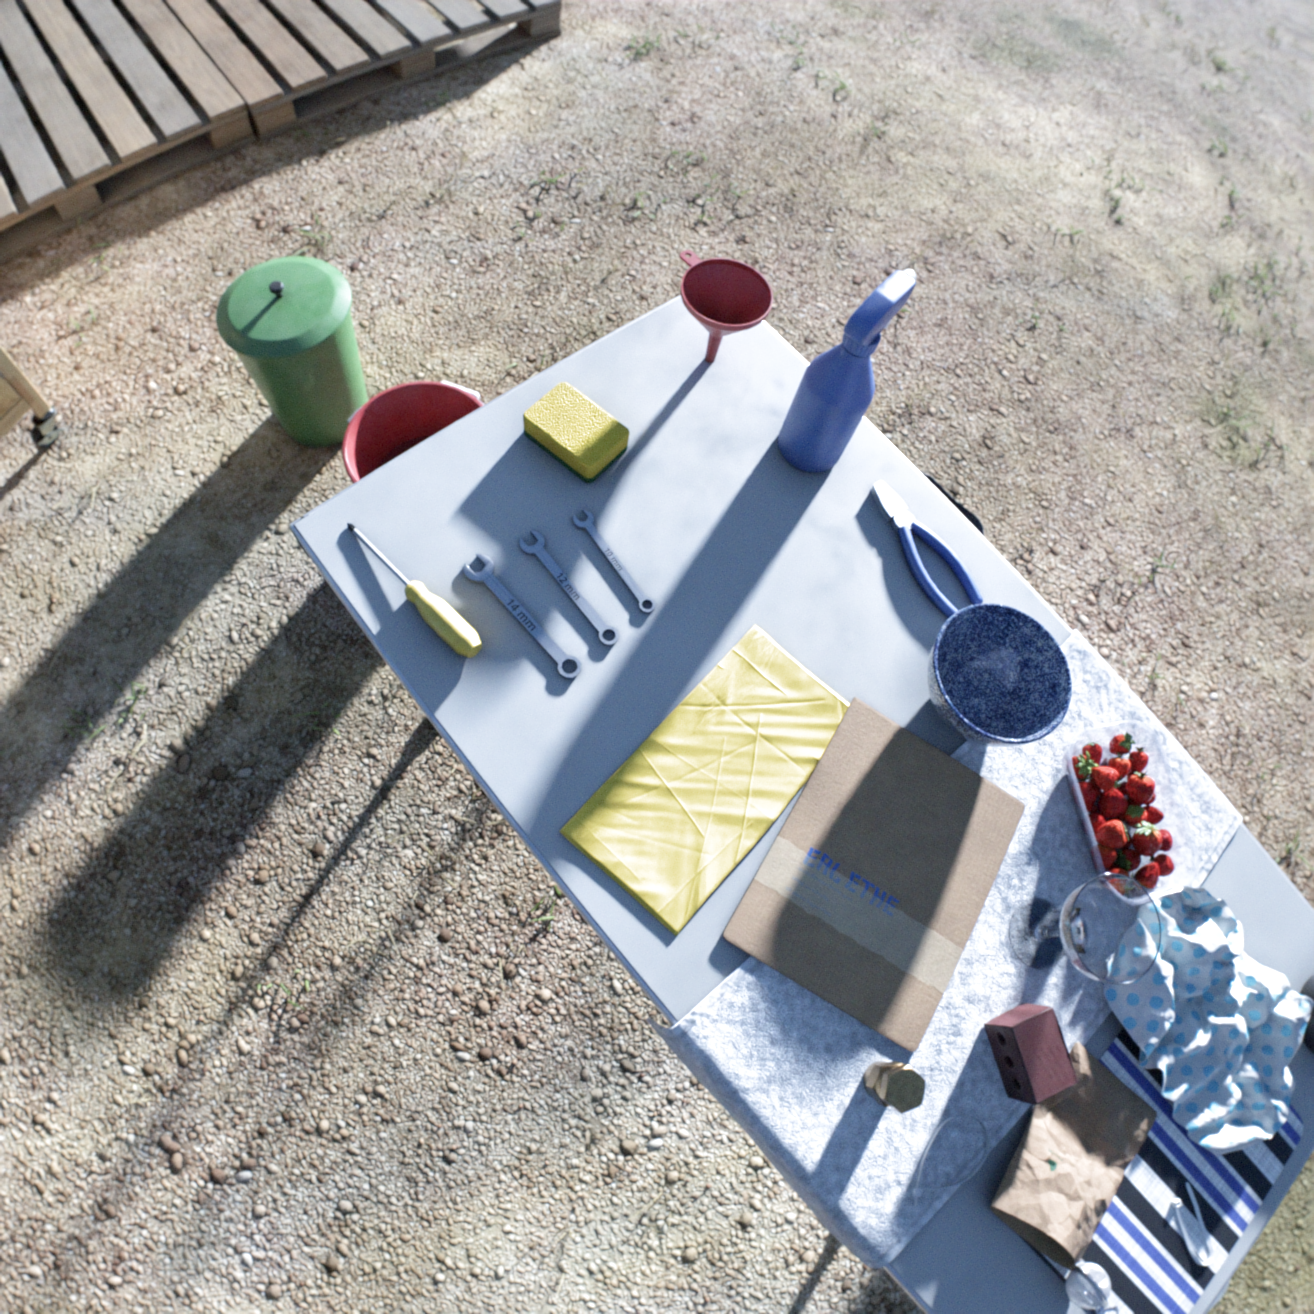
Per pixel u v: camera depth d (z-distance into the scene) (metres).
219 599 1.531
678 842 0.752
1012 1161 0.668
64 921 1.280
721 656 0.827
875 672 0.843
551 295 1.905
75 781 1.368
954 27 2.660
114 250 1.815
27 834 1.321
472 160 2.054
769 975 0.717
